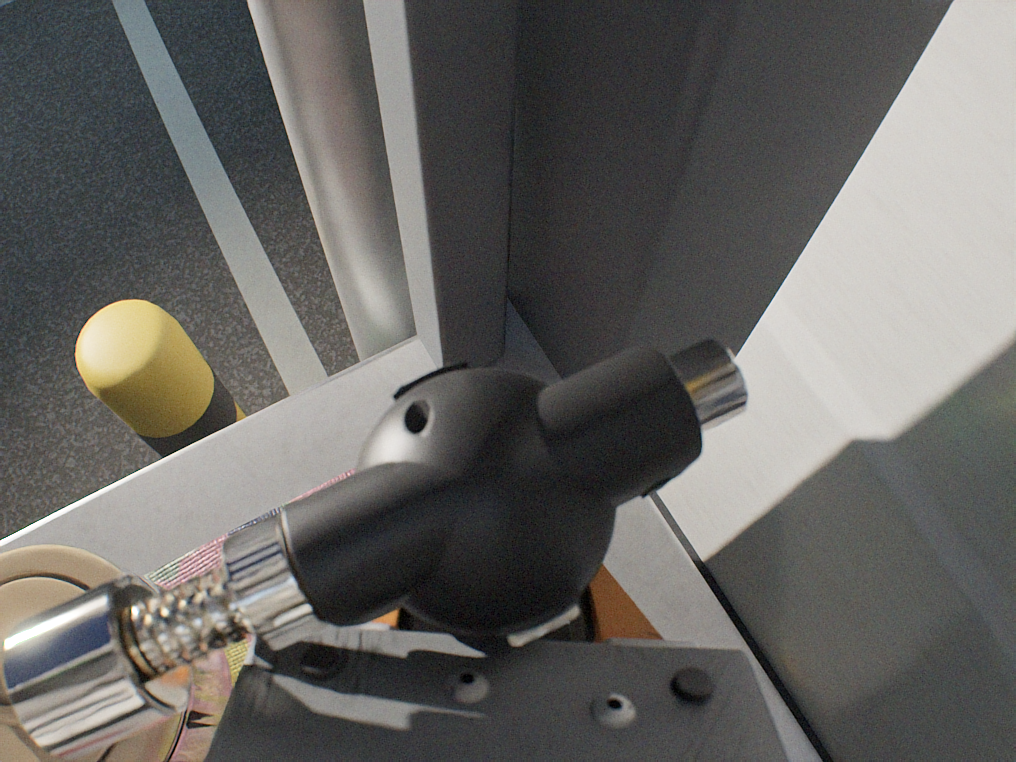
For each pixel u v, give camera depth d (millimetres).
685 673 109
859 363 478
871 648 597
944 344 402
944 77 325
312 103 228
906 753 614
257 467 307
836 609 623
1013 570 424
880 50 178
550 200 250
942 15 179
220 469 306
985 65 302
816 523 593
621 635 144
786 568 675
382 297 333
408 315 357
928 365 421
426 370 328
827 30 158
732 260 247
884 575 535
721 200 204
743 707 106
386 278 321
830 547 589
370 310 342
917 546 484
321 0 194
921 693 554
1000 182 324
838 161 224
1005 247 338
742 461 661
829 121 197
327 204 275
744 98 165
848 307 463
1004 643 442
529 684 107
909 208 382
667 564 296
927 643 519
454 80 178
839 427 508
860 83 188
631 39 165
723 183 196
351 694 102
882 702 617
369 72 224
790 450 580
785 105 177
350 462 309
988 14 289
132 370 711
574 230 244
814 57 165
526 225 281
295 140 251
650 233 203
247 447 310
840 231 438
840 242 443
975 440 411
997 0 282
